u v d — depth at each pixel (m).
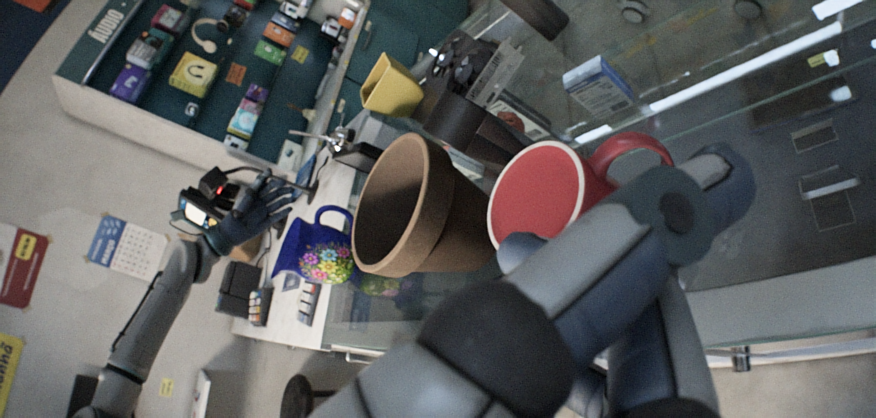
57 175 1.190
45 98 1.201
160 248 1.417
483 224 0.372
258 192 0.701
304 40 2.184
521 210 0.248
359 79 1.950
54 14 1.266
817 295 0.174
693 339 0.054
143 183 1.434
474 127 0.291
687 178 0.059
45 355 1.003
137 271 1.328
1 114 1.064
